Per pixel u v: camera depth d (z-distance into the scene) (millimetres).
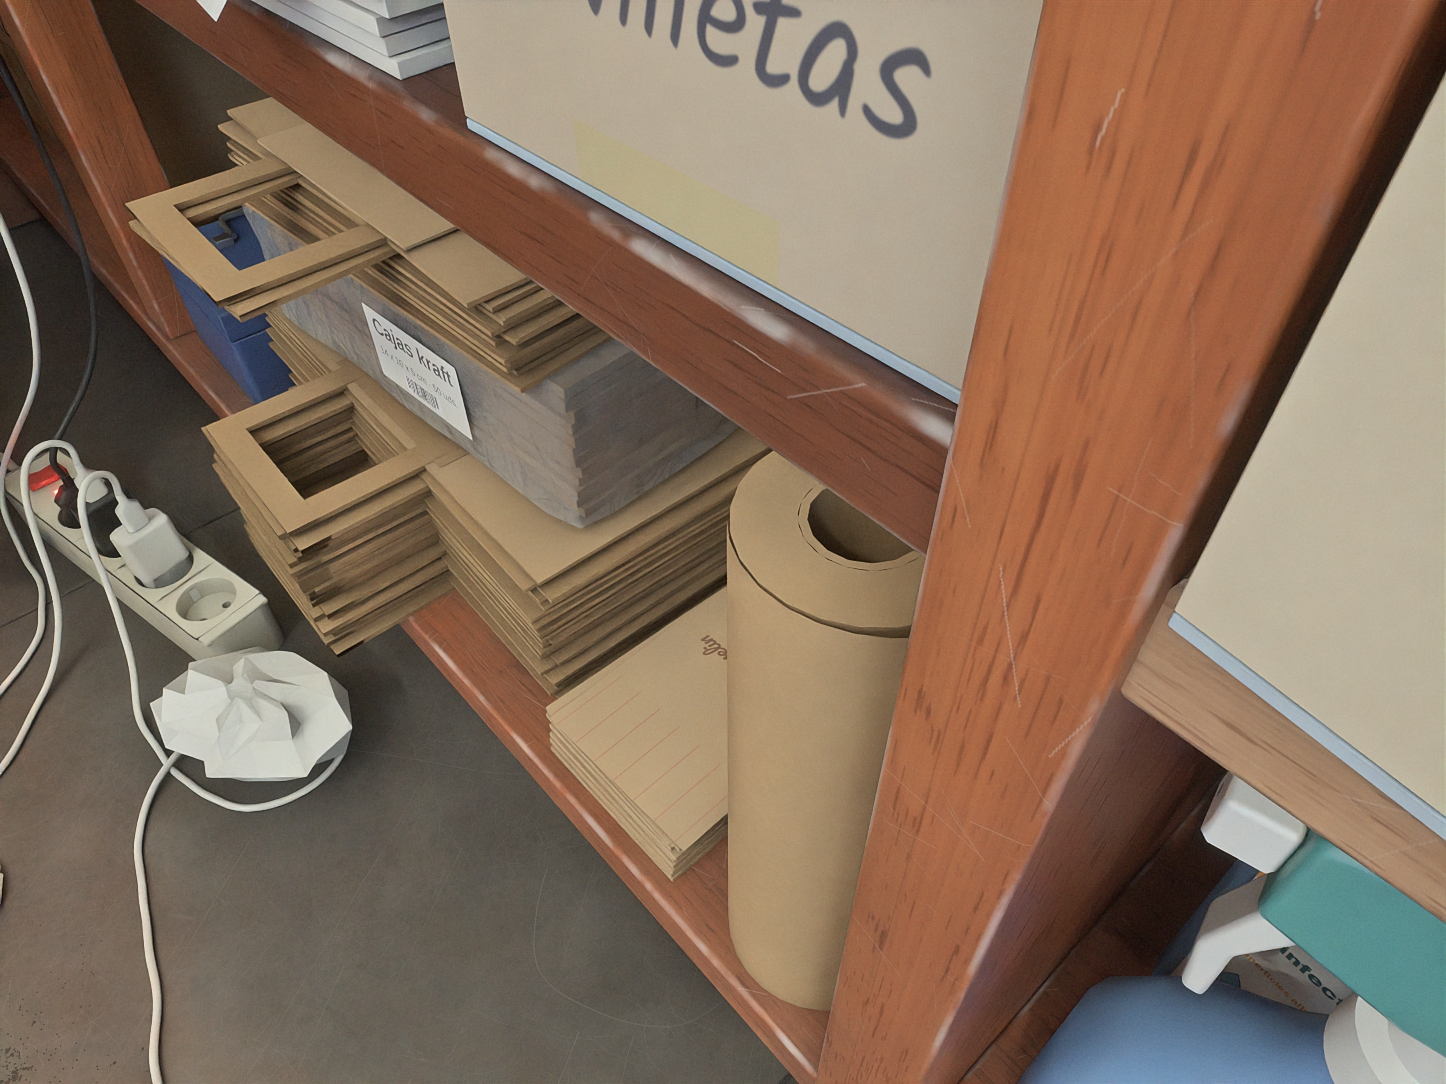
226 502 820
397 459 525
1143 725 197
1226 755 145
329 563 516
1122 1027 282
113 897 591
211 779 645
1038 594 150
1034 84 109
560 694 529
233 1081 523
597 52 182
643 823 454
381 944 571
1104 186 109
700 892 456
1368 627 105
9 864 606
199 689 608
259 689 603
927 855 219
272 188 476
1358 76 86
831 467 184
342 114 275
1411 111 92
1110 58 101
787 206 166
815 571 250
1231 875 358
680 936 456
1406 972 188
